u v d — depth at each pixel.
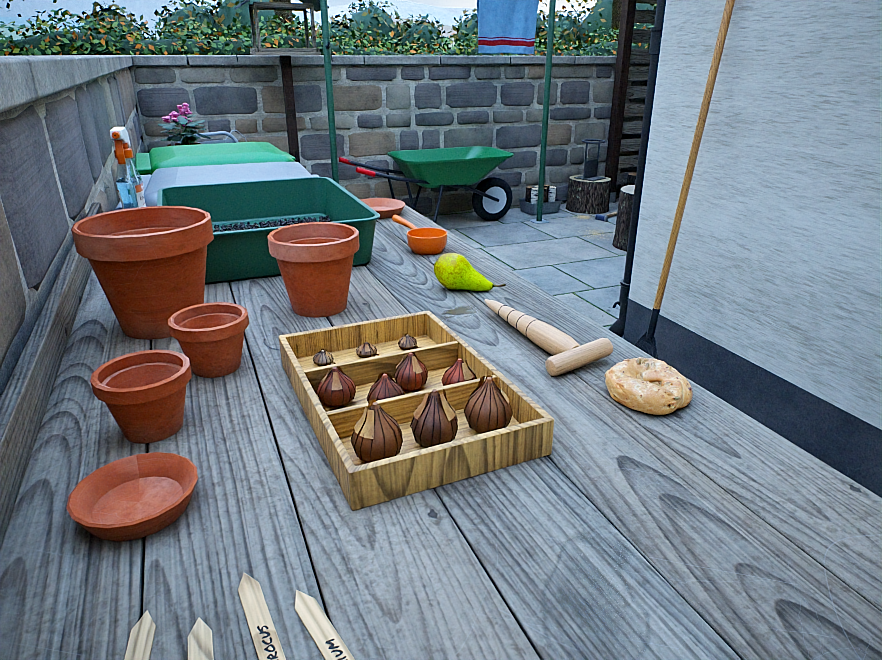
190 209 0.897
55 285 0.881
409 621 0.425
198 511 0.528
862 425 1.696
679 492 0.551
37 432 0.631
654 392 0.660
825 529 0.508
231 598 0.443
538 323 0.821
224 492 0.550
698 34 2.010
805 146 1.727
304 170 1.934
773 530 0.507
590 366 0.774
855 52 1.563
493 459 0.574
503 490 0.554
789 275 1.836
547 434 0.591
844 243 1.666
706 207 2.089
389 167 4.839
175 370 0.649
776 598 0.444
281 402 0.693
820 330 1.770
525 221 4.961
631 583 0.456
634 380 0.675
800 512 0.527
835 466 1.791
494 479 0.568
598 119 5.389
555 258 4.045
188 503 0.537
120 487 0.547
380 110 4.652
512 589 0.451
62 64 1.194
